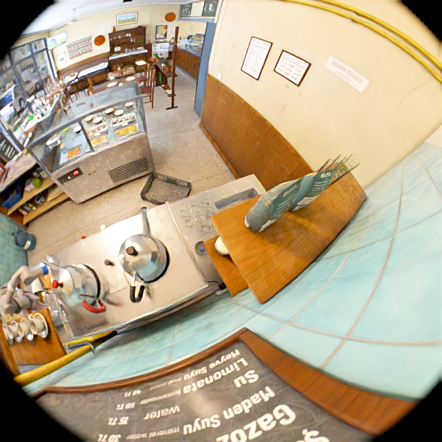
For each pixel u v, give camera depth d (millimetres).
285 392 57
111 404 54
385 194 365
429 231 85
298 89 978
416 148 421
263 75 1169
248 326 223
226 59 1412
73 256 384
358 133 758
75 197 1466
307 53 713
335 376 52
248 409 51
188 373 124
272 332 168
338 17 323
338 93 731
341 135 880
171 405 67
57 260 352
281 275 322
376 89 490
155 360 198
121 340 423
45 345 173
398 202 231
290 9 499
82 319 303
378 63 368
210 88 1988
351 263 205
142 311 388
